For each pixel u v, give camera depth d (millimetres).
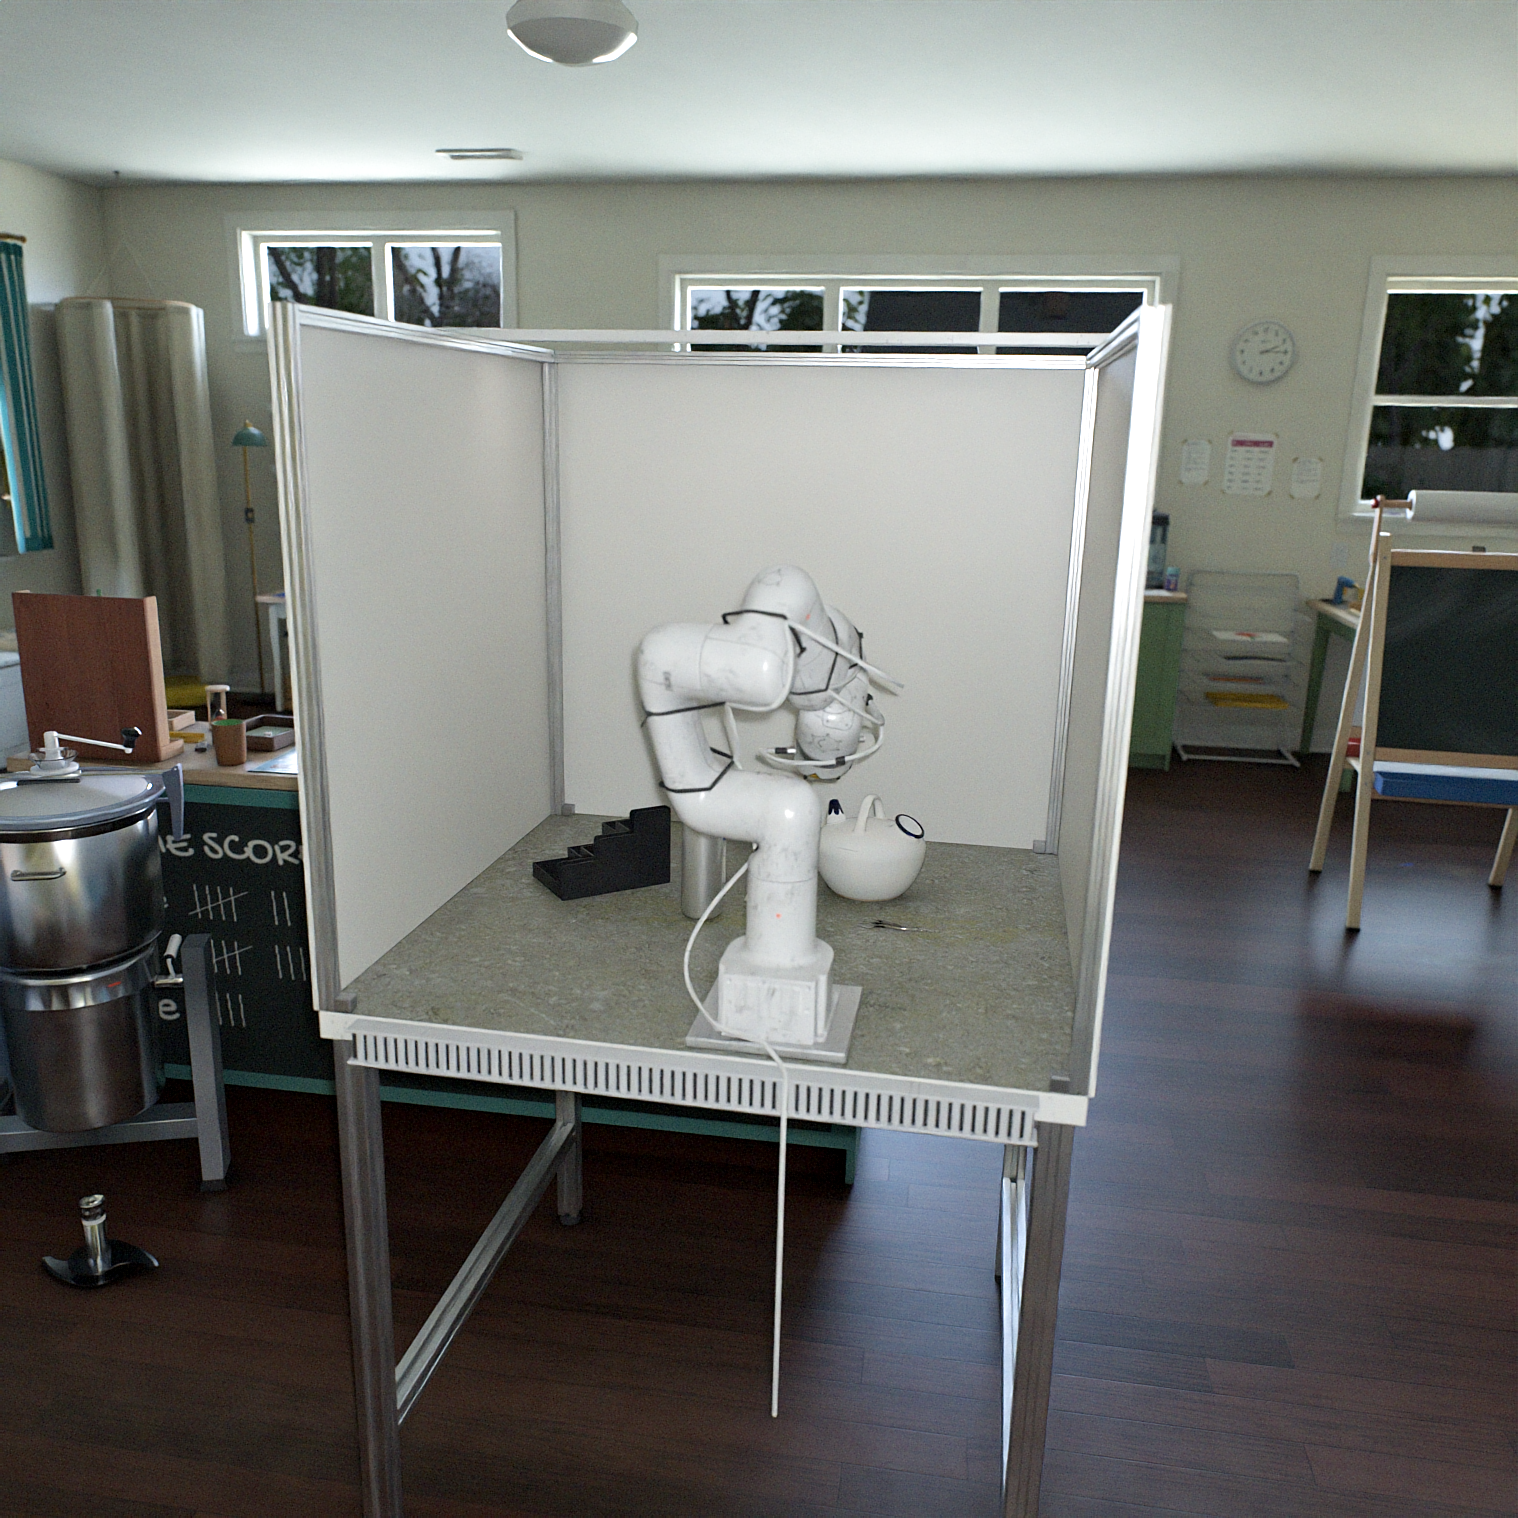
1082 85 4257
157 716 2639
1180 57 3919
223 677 6689
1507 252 5625
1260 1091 2994
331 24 3771
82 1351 2085
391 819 1655
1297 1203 2559
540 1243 2384
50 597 2606
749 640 1286
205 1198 2499
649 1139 2738
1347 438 5897
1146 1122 2848
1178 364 5948
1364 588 6055
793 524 2084
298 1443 1907
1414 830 5024
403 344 1599
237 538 6905
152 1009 2428
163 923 2414
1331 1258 2390
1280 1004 3456
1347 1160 2715
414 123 5011
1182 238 5817
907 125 4870
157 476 6759
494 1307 2209
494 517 1926
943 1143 2747
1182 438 6023
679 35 3806
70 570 6516
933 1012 1531
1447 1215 2530
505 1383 2035
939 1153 2709
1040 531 2012
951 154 5364
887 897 1881
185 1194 2510
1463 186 5590
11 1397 1984
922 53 3935
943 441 2008
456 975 1605
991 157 5406
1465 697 3904
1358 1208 2547
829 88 4363
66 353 6103
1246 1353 2137
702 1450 1910
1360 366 5814
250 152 5631
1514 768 3871
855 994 1548
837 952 1700
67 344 6089
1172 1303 2256
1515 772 4132
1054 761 2075
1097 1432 1961
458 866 1881
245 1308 2193
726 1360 2095
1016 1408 1461
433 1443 1913
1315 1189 2608
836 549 2080
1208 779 5706
